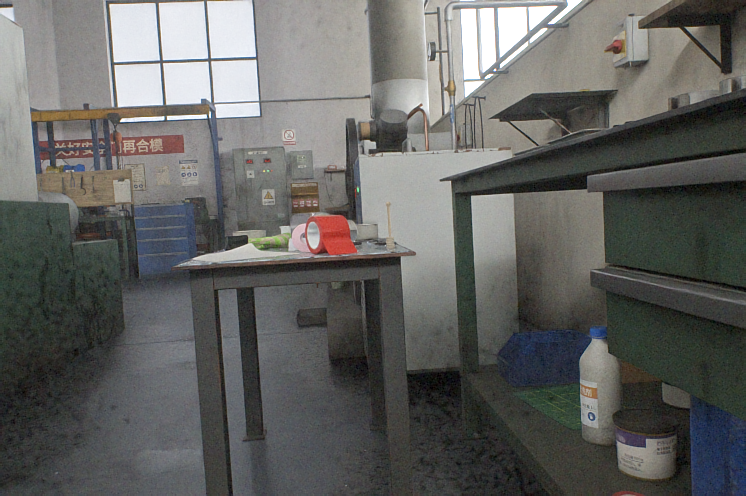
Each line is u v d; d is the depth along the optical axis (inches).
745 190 22.19
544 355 66.89
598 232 101.16
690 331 26.15
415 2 198.02
